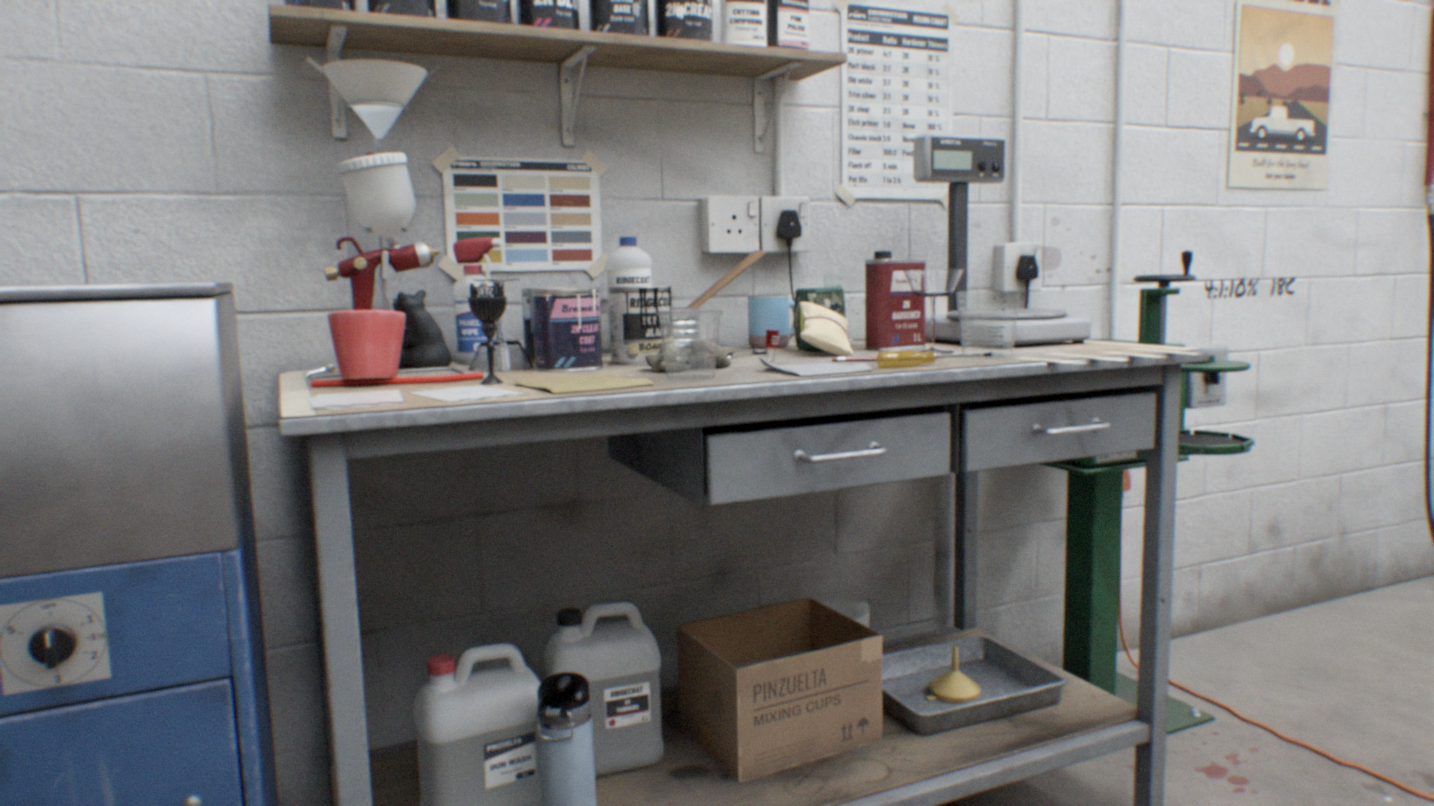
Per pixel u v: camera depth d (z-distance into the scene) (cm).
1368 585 309.4
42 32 150.4
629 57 179.6
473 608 188.9
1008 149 230.7
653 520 202.8
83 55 152.9
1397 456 308.3
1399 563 315.1
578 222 188.6
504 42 166.0
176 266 161.4
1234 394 273.3
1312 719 224.0
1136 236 250.9
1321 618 286.8
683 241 198.7
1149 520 177.6
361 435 116.8
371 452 117.5
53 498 100.1
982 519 239.8
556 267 187.7
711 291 192.2
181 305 103.0
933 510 233.2
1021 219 234.6
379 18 152.7
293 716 177.0
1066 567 233.1
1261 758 207.0
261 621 150.2
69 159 153.7
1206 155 258.2
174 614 106.0
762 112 202.1
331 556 116.4
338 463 115.6
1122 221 248.3
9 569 99.2
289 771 177.9
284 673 175.6
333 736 118.9
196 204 161.6
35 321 97.8
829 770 166.9
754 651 190.4
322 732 179.5
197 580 106.5
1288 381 282.3
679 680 182.9
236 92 162.3
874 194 215.9
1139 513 262.8
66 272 155.1
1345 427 295.7
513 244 183.8
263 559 172.1
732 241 198.5
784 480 142.1
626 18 172.2
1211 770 202.4
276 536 172.6
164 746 107.0
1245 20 258.3
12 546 99.0
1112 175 245.2
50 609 101.0
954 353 174.2
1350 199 284.9
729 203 197.3
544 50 172.5
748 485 139.7
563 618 164.9
